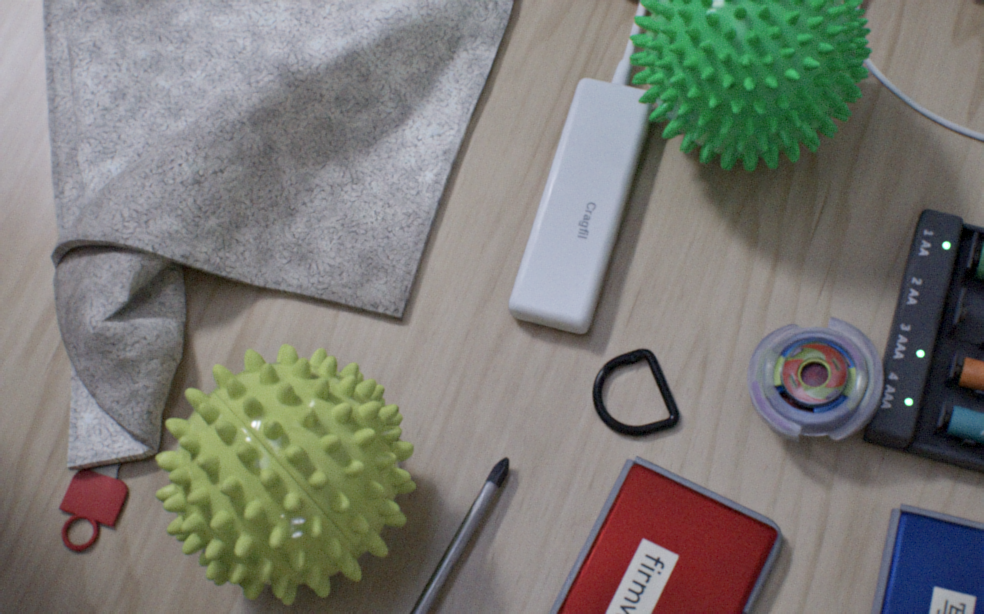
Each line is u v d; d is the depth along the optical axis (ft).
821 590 1.838
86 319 1.946
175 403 2.005
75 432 1.982
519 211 2.056
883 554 1.828
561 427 1.942
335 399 1.736
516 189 2.068
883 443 1.882
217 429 1.683
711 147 1.913
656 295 1.994
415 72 2.098
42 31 2.233
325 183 2.074
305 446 1.688
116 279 1.967
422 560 1.899
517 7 2.170
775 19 1.818
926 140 2.035
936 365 1.910
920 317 1.890
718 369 1.950
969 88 2.056
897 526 1.831
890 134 2.043
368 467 1.725
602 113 2.048
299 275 2.038
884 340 1.942
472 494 1.922
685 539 1.843
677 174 2.053
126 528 1.951
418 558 1.900
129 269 1.974
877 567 1.842
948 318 1.930
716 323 1.972
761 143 1.871
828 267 1.984
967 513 1.854
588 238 1.985
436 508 1.921
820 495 1.879
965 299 1.937
